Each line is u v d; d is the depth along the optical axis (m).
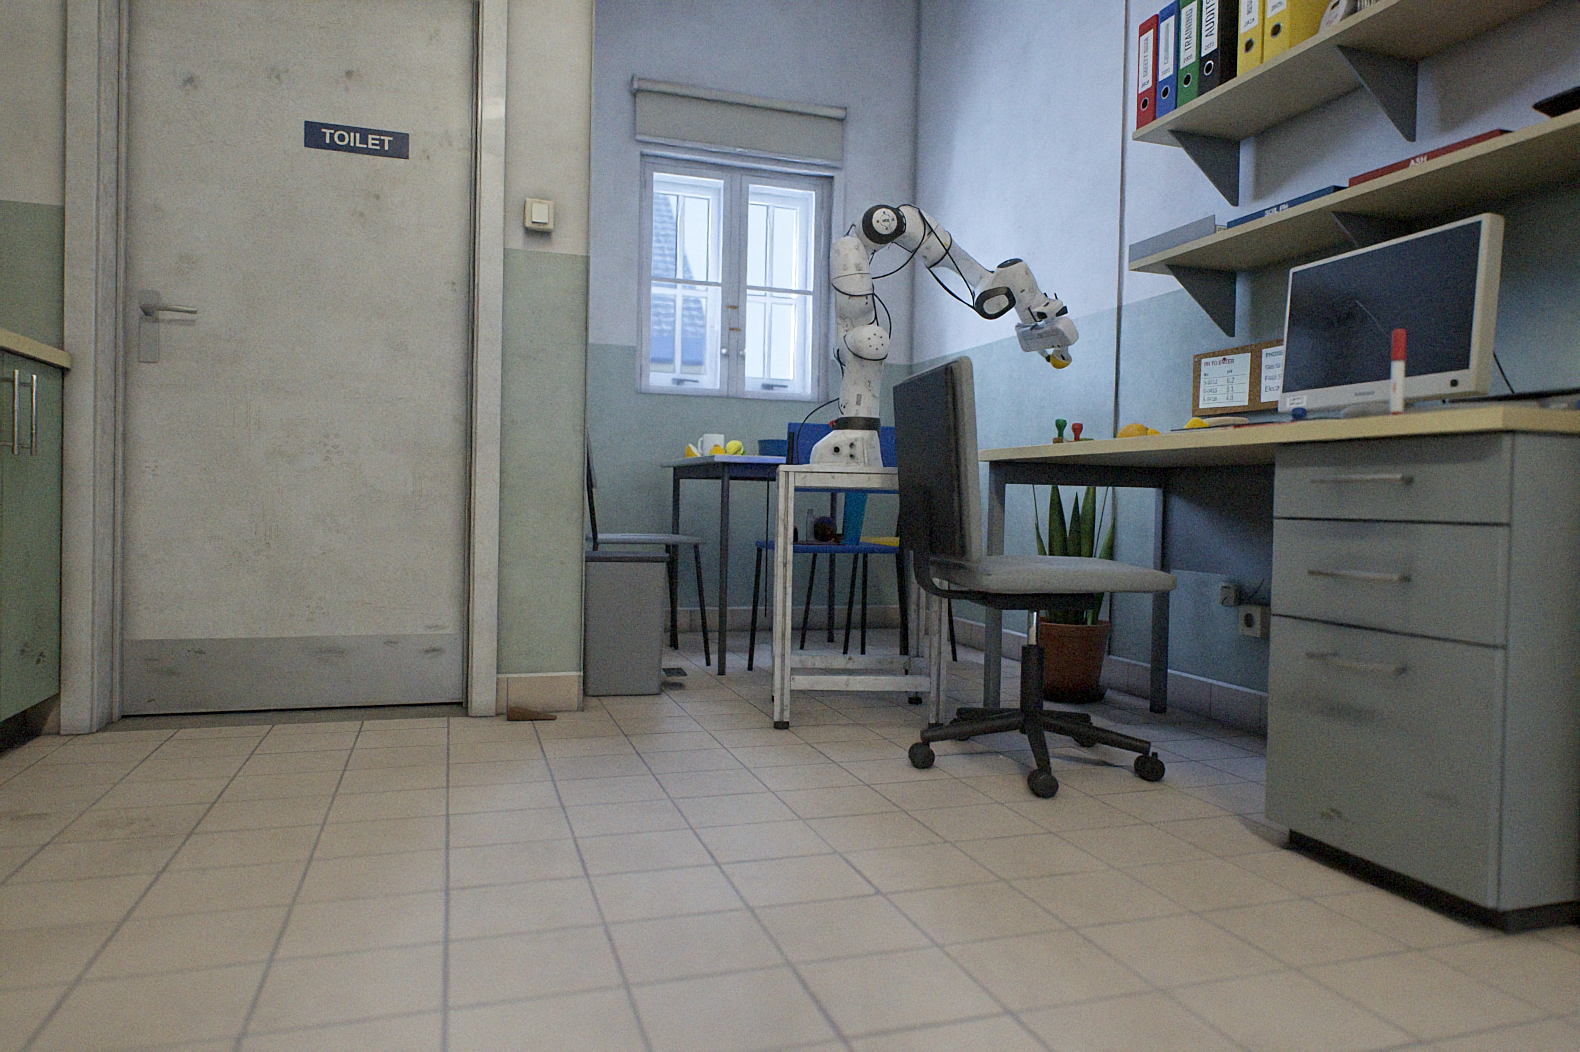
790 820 1.899
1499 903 1.429
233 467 2.681
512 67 2.734
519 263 2.751
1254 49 2.411
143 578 2.621
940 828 1.868
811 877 1.610
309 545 2.742
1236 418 2.603
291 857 1.650
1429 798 1.513
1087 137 3.534
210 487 2.665
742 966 1.298
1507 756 1.427
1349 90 2.471
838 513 4.769
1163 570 2.956
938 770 2.274
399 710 2.783
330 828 1.795
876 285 4.804
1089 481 2.876
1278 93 2.498
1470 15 2.088
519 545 2.767
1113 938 1.406
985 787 2.146
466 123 2.844
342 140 2.744
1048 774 2.074
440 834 1.776
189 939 1.341
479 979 1.248
